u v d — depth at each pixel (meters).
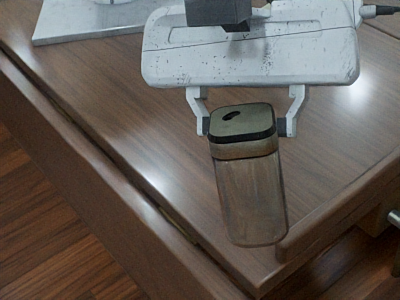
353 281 1.425
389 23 0.956
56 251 1.596
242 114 0.493
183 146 0.779
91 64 0.953
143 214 0.736
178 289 0.755
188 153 0.768
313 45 0.469
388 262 1.455
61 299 1.476
